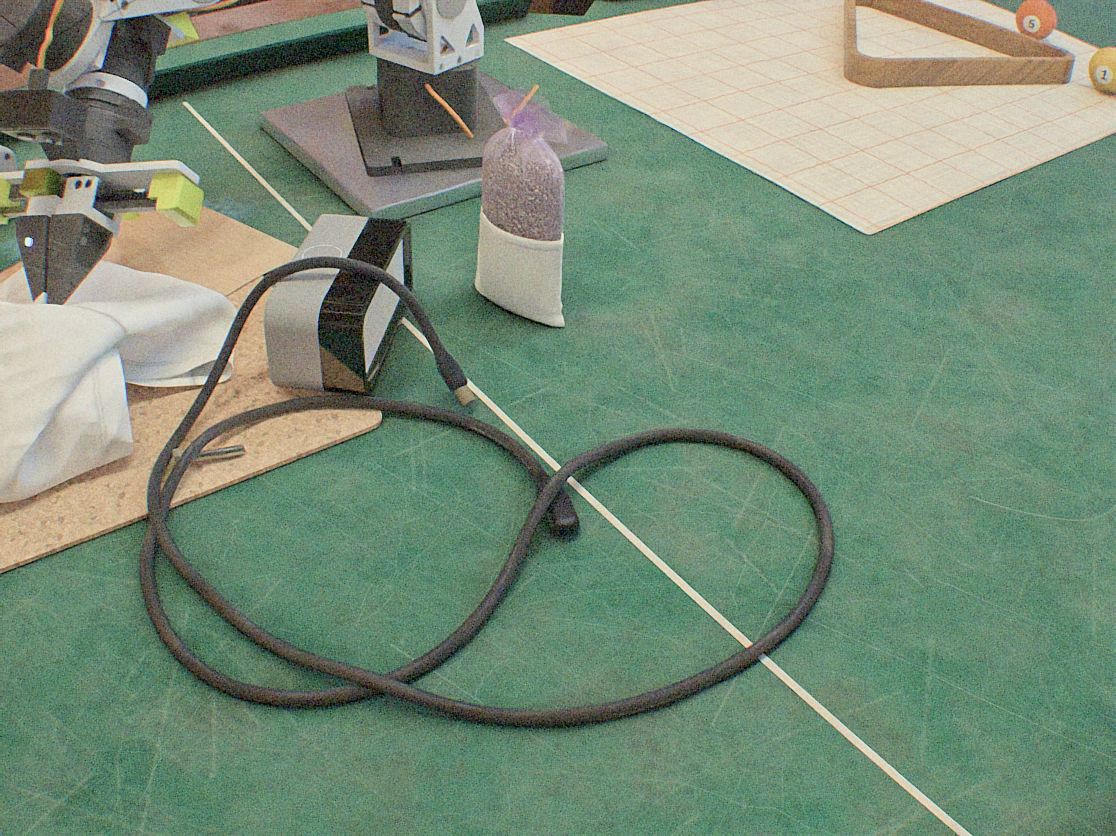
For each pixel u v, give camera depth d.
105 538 0.525
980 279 0.784
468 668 0.474
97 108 0.612
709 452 0.609
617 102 1.033
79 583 0.497
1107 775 0.415
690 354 0.688
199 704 0.444
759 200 0.873
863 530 0.558
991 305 0.753
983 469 0.600
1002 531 0.556
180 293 0.650
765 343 0.702
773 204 0.868
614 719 0.453
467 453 0.600
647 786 0.423
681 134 0.976
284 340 0.603
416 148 0.872
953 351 0.702
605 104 1.027
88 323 0.565
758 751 0.439
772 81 1.099
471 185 0.846
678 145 0.955
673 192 0.877
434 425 0.619
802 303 0.744
